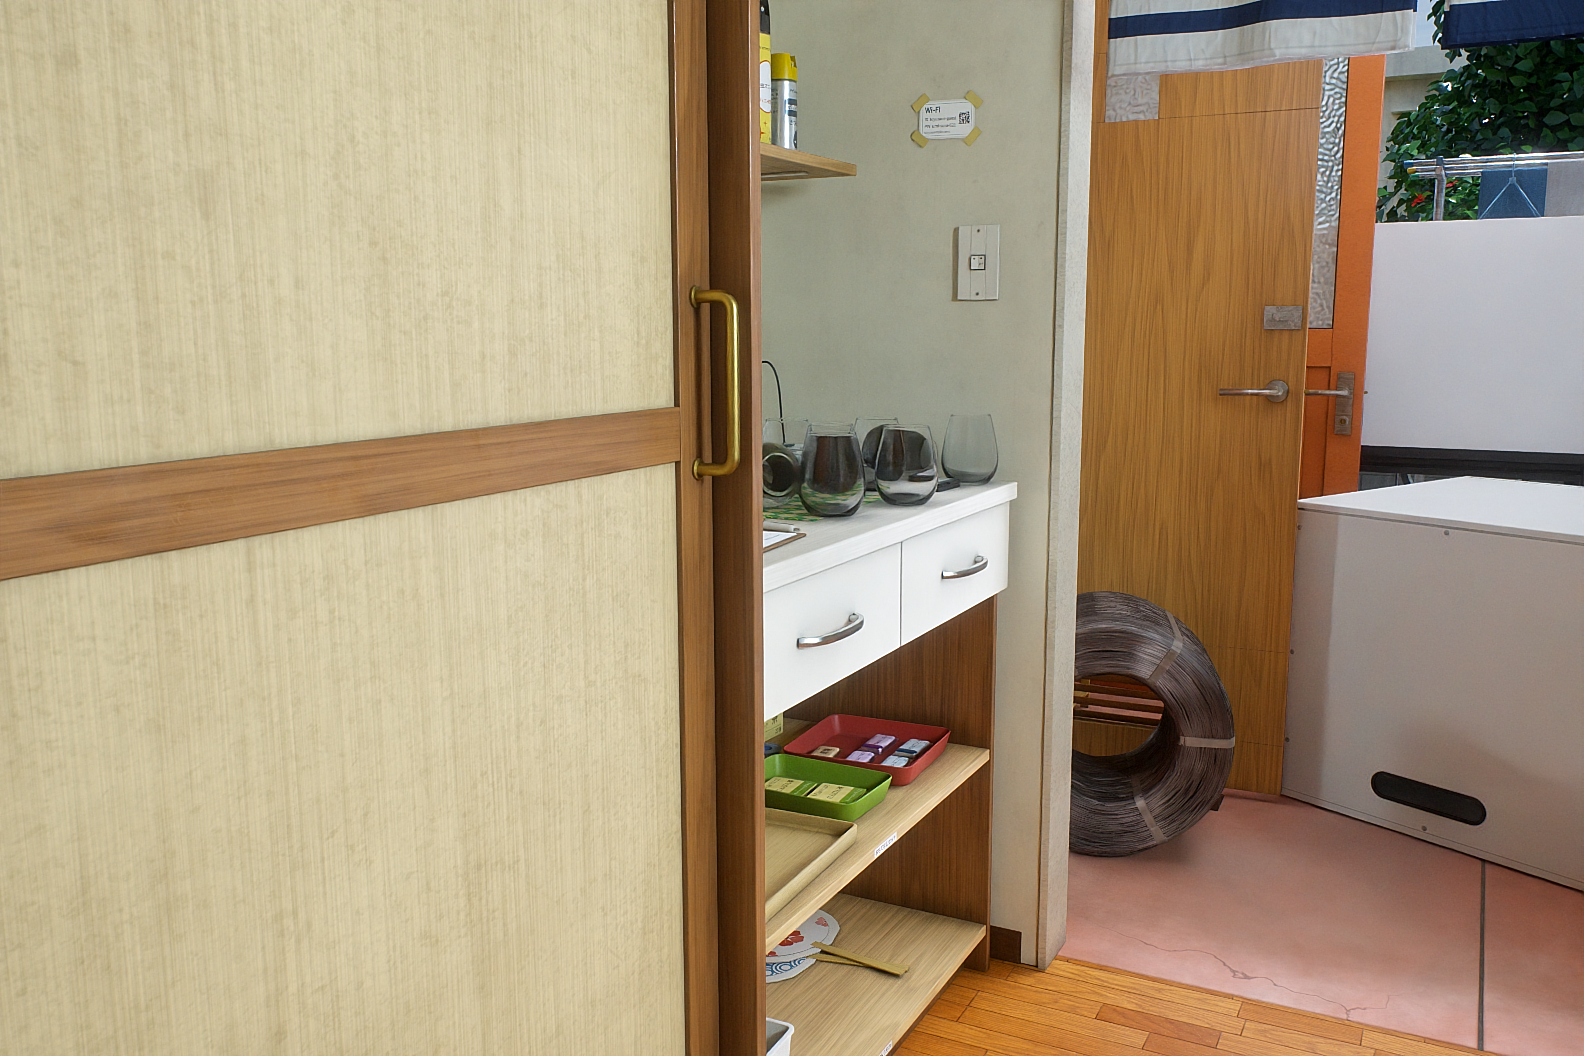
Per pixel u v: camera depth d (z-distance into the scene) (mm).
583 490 1097
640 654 1190
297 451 821
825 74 2227
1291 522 2936
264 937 833
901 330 2228
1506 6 1717
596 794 1144
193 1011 789
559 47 1029
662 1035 1271
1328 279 3523
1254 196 2873
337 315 850
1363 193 3444
